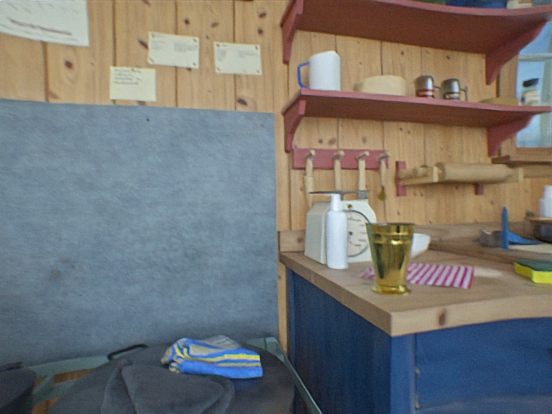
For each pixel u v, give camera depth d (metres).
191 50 1.004
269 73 1.067
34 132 0.874
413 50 1.202
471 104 1.011
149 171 0.947
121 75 0.953
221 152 0.998
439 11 0.986
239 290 1.010
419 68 1.208
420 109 1.029
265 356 0.773
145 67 0.973
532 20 1.094
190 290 0.974
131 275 0.934
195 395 0.542
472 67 1.270
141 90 0.967
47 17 0.910
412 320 0.459
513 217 1.319
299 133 1.092
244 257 1.014
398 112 1.062
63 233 0.891
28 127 0.871
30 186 0.871
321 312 0.791
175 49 0.993
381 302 0.501
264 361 0.748
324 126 1.113
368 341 0.575
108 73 0.947
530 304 0.513
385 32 1.107
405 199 1.191
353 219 0.842
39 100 0.903
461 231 1.217
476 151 1.273
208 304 0.987
